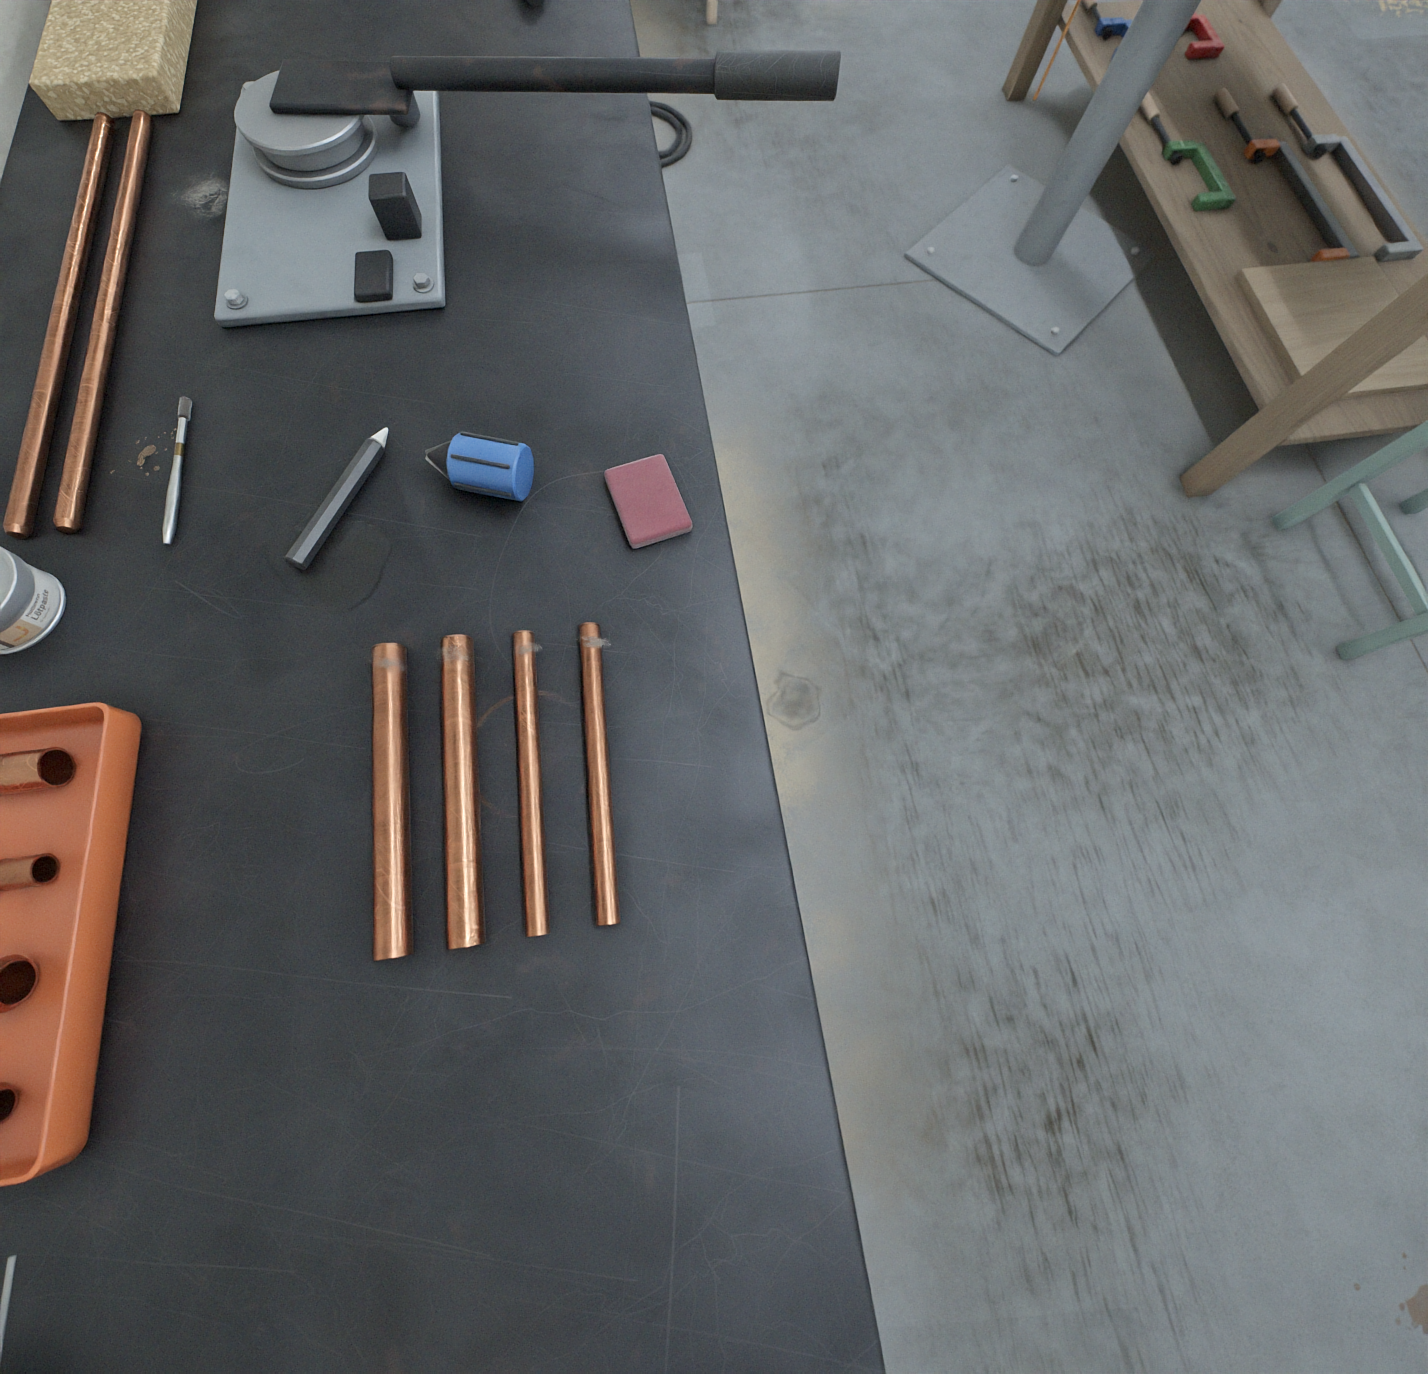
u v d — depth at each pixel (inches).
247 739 16.72
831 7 84.41
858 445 62.11
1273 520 60.12
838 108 77.96
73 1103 13.53
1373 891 49.66
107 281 20.87
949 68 80.83
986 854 49.98
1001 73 80.72
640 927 15.44
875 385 64.50
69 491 18.36
